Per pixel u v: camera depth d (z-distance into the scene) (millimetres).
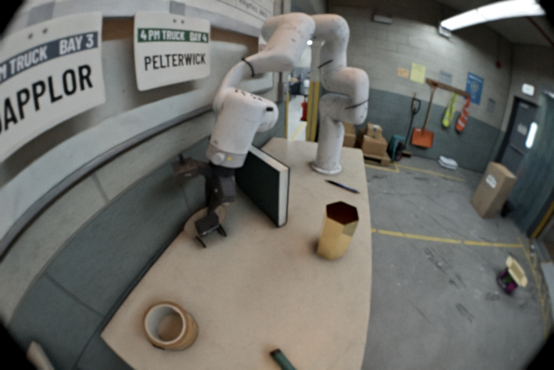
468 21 1071
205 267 391
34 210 106
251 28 480
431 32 1956
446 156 3096
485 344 427
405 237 1632
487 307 722
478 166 2847
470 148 2765
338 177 731
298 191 651
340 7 2295
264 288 357
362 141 3017
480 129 2463
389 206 2051
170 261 392
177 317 277
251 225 514
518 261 926
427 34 2016
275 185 440
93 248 229
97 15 97
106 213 262
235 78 370
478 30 1386
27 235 94
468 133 2641
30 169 100
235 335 264
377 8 2088
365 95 531
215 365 205
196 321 278
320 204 594
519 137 1674
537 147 1096
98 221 244
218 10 370
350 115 578
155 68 241
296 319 298
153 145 358
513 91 1522
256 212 559
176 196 461
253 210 566
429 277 1203
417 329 839
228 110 295
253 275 384
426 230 1681
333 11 2381
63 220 170
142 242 357
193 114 430
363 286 352
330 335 265
